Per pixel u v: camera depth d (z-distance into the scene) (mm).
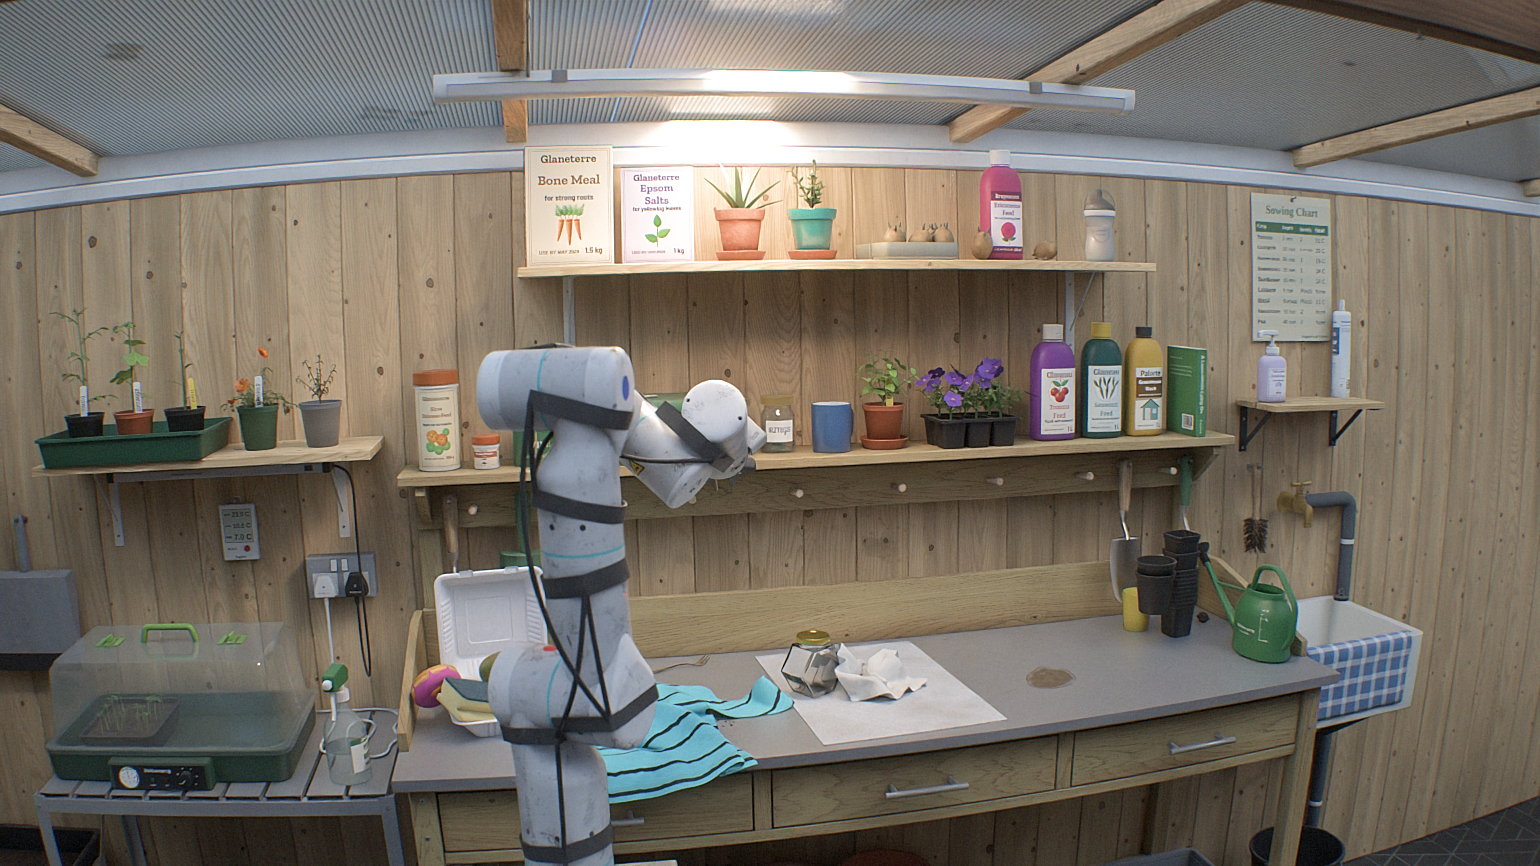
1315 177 2723
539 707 1422
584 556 1366
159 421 2250
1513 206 2884
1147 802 2882
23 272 2145
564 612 1384
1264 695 2142
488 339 2386
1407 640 2489
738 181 2286
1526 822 3114
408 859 2506
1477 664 3095
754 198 2454
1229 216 2688
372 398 2353
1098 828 2861
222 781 1992
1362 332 2820
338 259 2296
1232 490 2795
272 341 2291
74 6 1293
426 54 1804
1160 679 2234
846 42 1887
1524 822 3117
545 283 2393
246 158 2251
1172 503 2752
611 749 1969
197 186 2202
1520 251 2918
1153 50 1894
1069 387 2526
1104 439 2550
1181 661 2334
